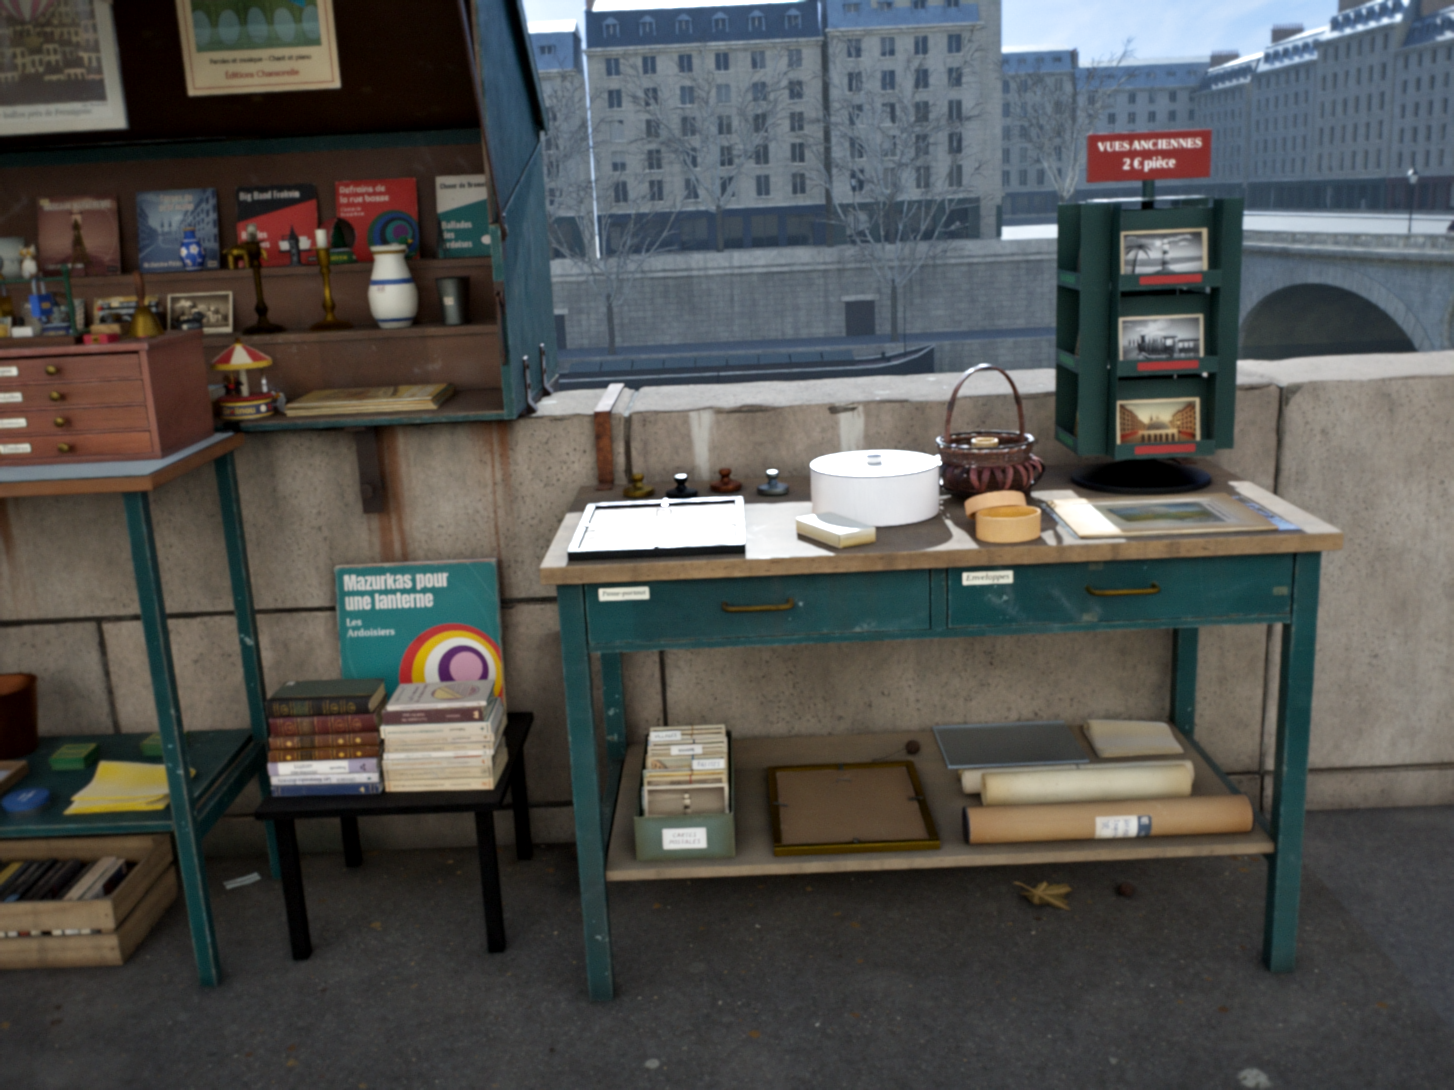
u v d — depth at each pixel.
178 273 2.899
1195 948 2.293
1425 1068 1.954
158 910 2.552
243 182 3.007
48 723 2.743
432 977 2.317
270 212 3.007
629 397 2.799
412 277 2.827
